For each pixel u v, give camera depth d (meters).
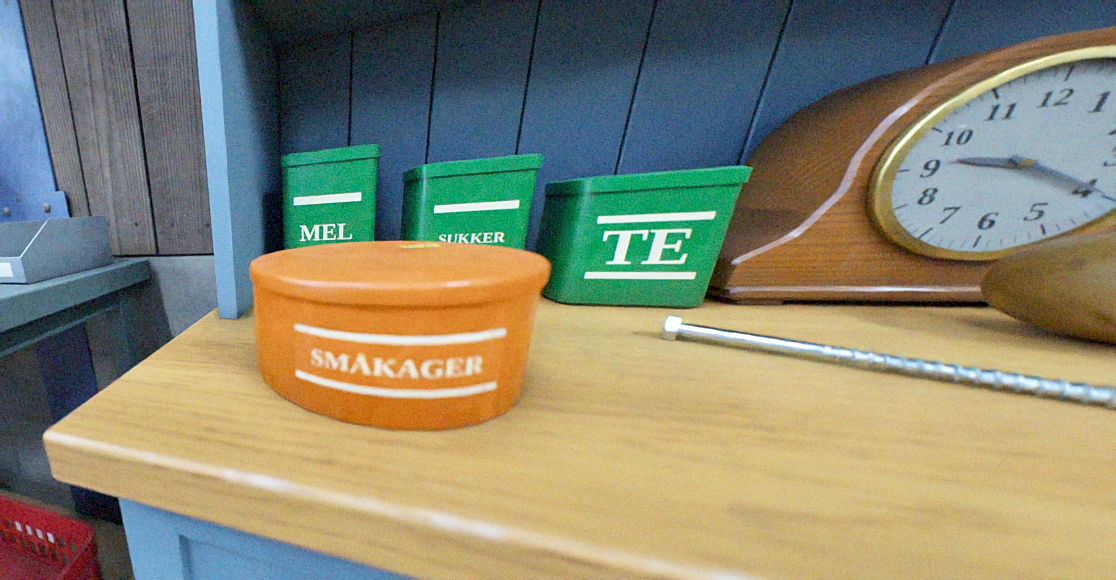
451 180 0.340
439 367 0.162
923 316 0.263
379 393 0.171
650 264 0.309
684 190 0.288
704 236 0.291
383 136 0.473
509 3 0.394
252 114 0.393
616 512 0.124
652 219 0.300
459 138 0.445
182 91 0.569
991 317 0.253
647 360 0.227
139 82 0.589
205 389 0.230
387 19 0.427
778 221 0.305
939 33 0.308
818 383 0.190
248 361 0.268
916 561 0.102
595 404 0.186
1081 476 0.125
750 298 0.305
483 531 0.123
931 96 0.249
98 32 0.587
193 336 0.331
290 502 0.147
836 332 0.247
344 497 0.140
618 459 0.148
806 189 0.297
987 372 0.174
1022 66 0.232
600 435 0.162
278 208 0.530
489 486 0.139
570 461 0.148
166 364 0.273
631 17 0.366
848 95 0.296
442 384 0.164
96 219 0.587
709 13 0.347
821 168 0.288
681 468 0.141
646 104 0.380
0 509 0.815
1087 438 0.141
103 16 0.576
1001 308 0.228
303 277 0.178
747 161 0.342
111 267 0.581
